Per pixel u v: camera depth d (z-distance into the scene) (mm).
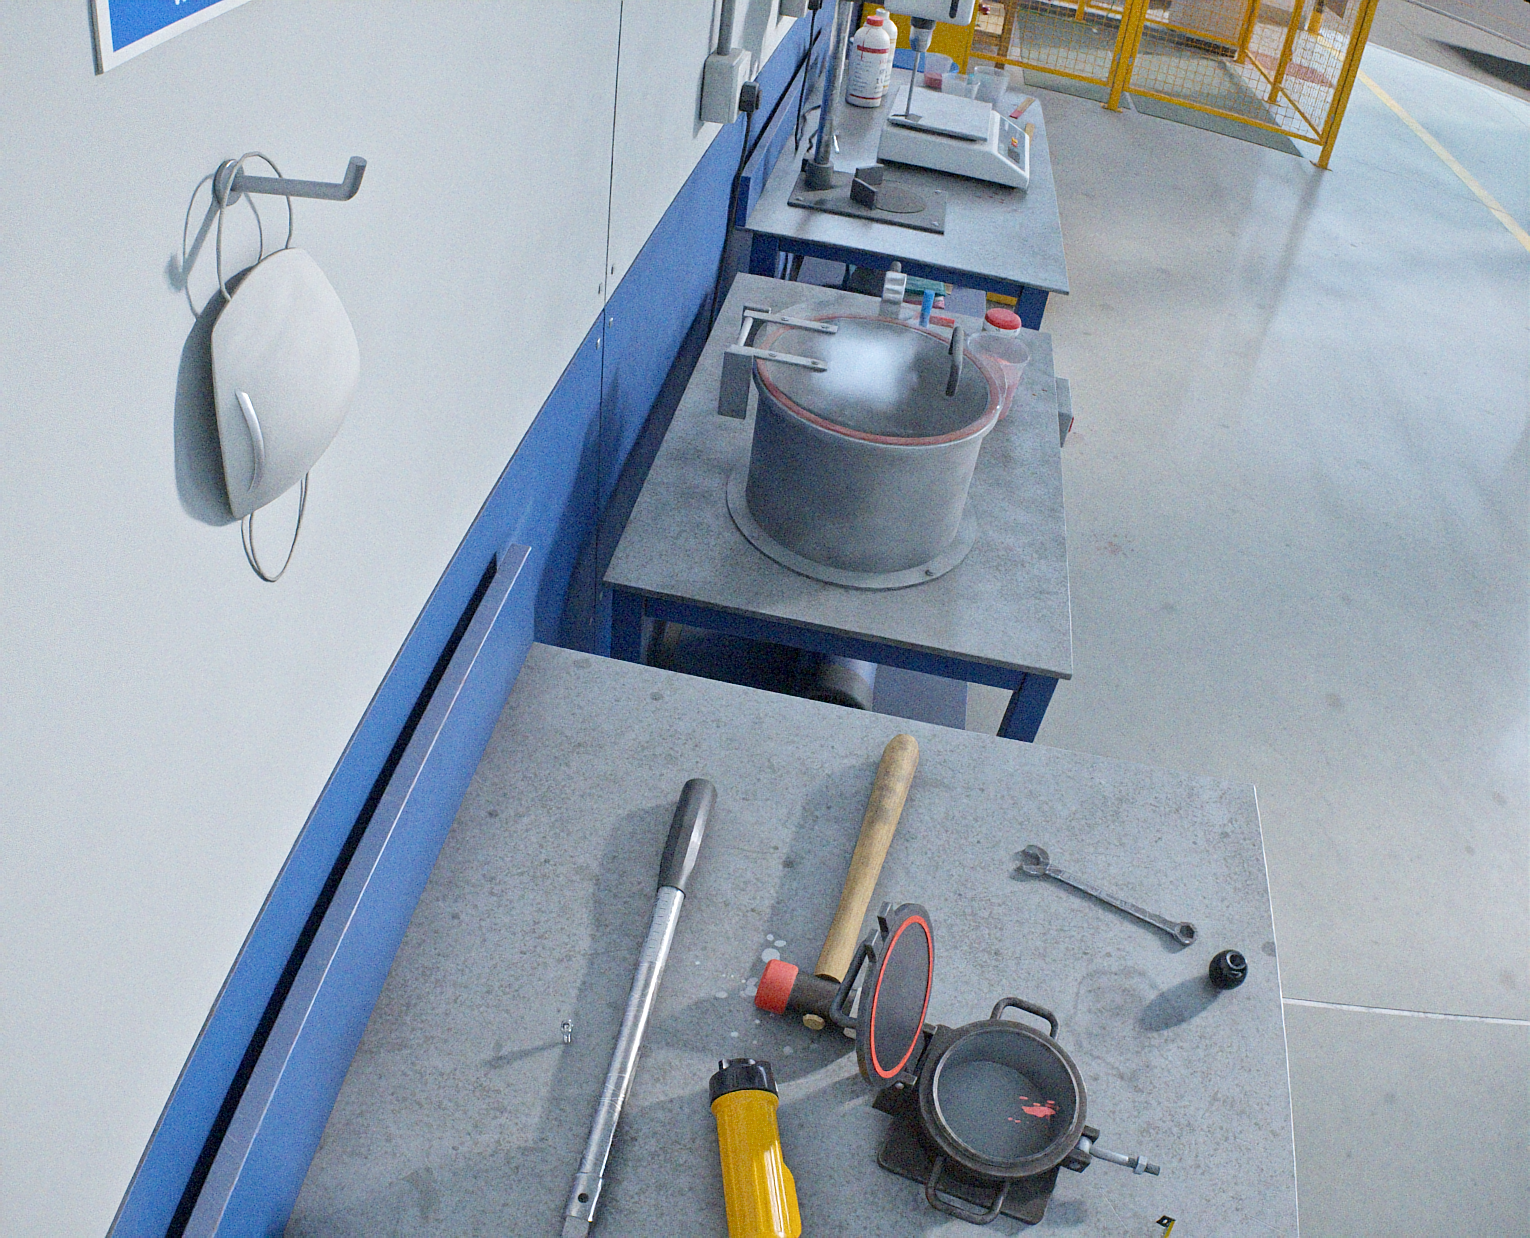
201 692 546
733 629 1377
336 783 751
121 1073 498
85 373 401
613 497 1527
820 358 1494
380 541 756
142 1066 519
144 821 504
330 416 528
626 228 1270
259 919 655
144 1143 524
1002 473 1597
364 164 453
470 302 830
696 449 1558
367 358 672
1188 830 1018
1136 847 998
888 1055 709
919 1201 737
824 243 2026
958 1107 788
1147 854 993
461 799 957
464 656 925
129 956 500
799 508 1363
